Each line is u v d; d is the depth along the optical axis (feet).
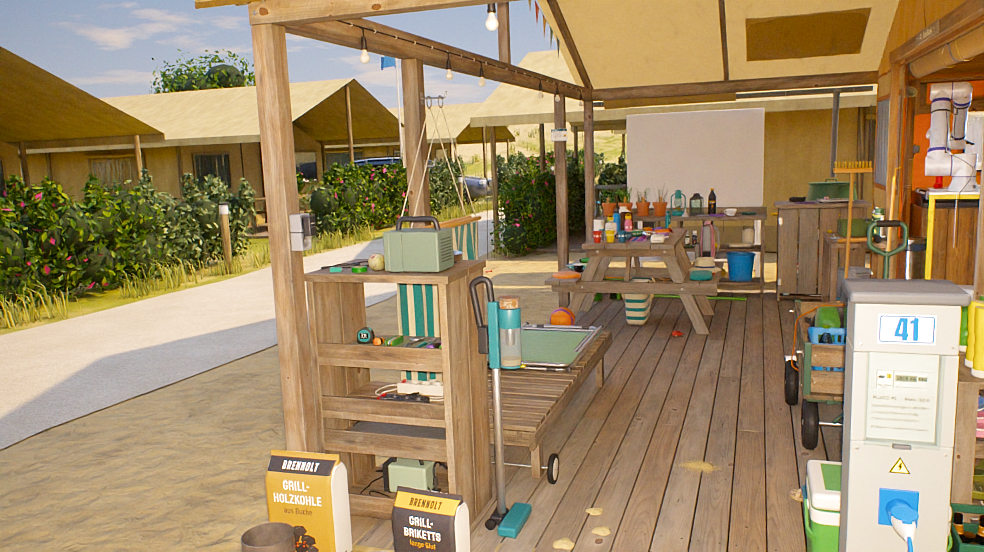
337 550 9.248
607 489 11.317
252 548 8.206
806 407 12.233
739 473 11.681
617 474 11.822
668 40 23.748
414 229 9.923
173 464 12.948
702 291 20.048
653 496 11.027
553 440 13.311
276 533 8.753
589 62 25.576
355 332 11.114
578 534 10.049
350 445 10.237
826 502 7.973
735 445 12.942
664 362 17.826
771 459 12.147
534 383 12.996
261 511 11.062
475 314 9.993
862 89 24.656
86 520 11.018
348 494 9.542
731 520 10.236
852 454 6.185
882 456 6.113
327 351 10.106
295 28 9.658
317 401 10.287
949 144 21.024
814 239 23.450
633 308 21.355
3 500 11.813
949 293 5.732
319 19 9.087
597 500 10.976
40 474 12.766
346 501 9.467
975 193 18.882
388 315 24.386
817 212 23.298
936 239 21.773
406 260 9.692
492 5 8.589
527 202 36.613
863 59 23.839
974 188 19.157
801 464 11.916
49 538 10.530
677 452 12.576
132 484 12.206
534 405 11.850
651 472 11.841
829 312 13.101
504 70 17.546
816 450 12.429
